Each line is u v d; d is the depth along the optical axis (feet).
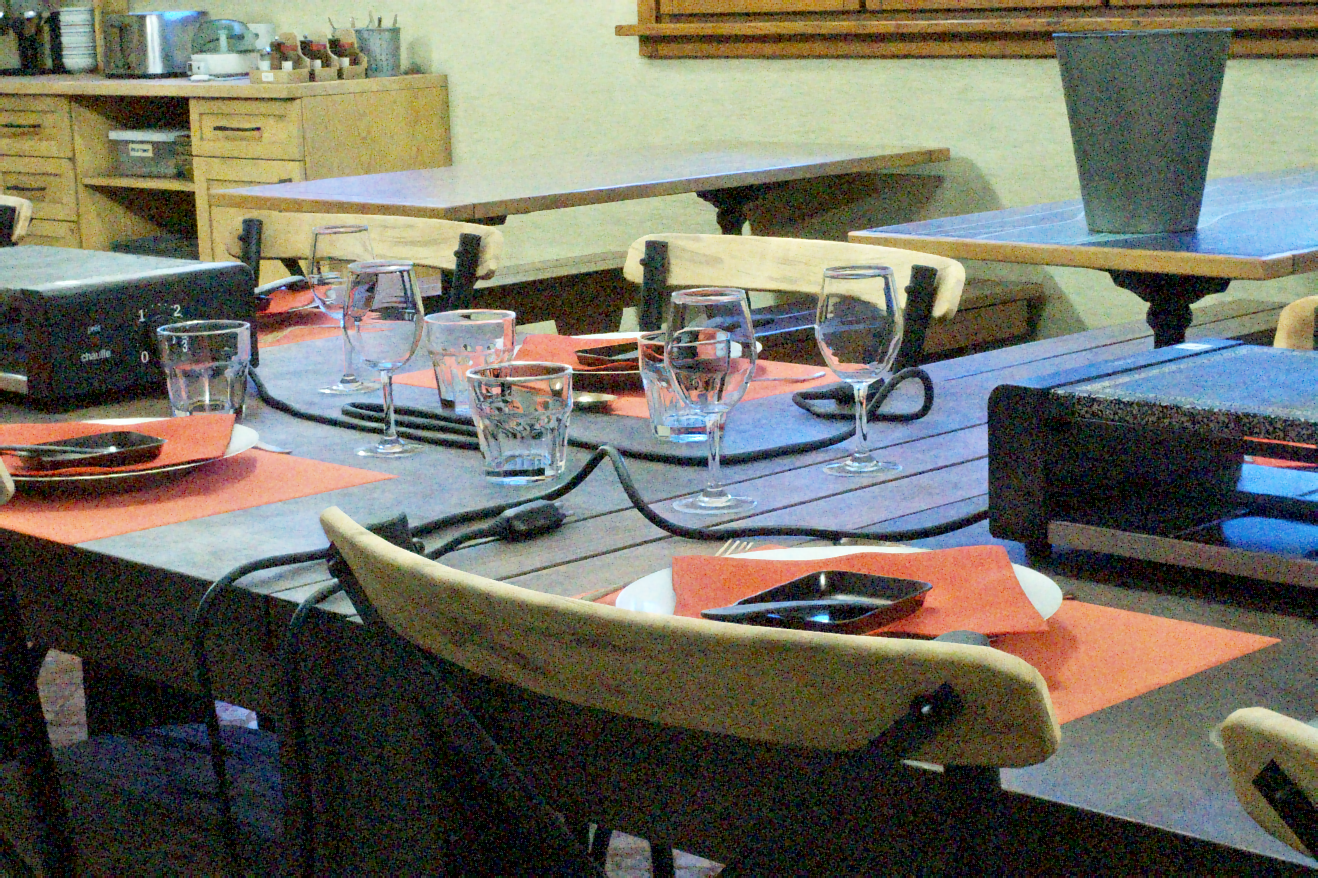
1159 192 12.296
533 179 17.013
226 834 5.468
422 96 22.711
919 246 12.622
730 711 3.836
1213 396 5.123
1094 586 5.144
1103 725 4.212
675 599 4.903
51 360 7.671
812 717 3.758
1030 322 18.568
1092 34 12.727
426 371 8.279
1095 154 12.368
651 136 21.123
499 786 4.481
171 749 7.660
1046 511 5.324
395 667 4.577
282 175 22.037
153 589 5.647
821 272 8.967
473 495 6.269
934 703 3.630
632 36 21.104
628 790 4.703
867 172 19.478
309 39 22.234
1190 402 5.064
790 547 5.586
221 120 22.614
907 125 19.121
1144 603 4.995
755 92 20.195
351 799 5.219
